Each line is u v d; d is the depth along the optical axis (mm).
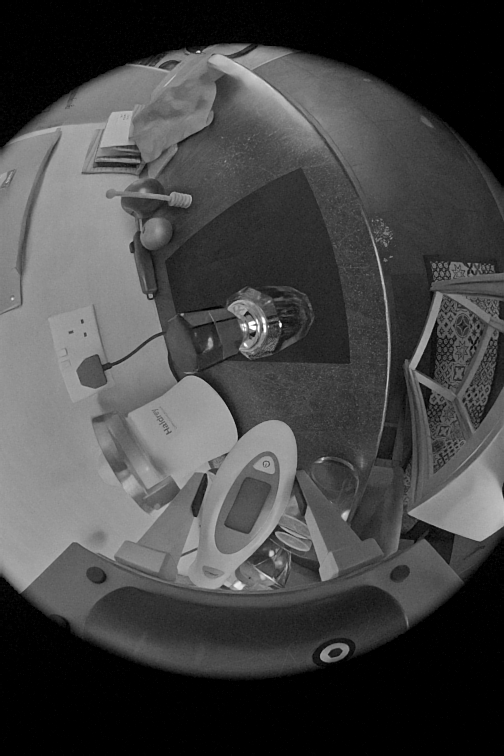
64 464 187
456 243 270
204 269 199
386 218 493
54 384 193
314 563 276
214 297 203
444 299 437
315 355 144
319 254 112
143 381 311
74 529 157
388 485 332
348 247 96
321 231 103
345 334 121
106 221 222
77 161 112
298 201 102
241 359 207
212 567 58
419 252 453
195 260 204
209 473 314
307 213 103
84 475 211
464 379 372
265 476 79
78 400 218
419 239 422
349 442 143
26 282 137
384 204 460
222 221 156
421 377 544
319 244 109
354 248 93
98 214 206
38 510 114
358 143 314
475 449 76
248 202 129
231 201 140
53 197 119
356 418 133
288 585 329
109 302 258
